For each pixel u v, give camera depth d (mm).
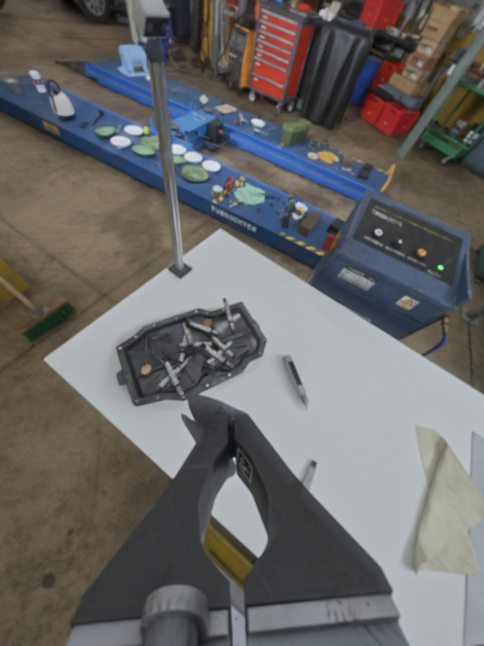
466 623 435
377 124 4107
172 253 1815
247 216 1937
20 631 809
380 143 3775
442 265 729
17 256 1568
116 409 519
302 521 76
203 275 757
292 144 2760
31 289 1464
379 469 548
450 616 438
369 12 4010
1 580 858
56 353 558
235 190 2100
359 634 54
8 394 1158
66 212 1847
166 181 491
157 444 499
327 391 625
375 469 546
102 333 602
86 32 4116
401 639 53
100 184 2089
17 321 1348
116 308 645
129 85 2988
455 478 564
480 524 522
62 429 1122
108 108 2835
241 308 695
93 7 4281
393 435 594
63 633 822
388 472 548
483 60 3686
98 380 543
